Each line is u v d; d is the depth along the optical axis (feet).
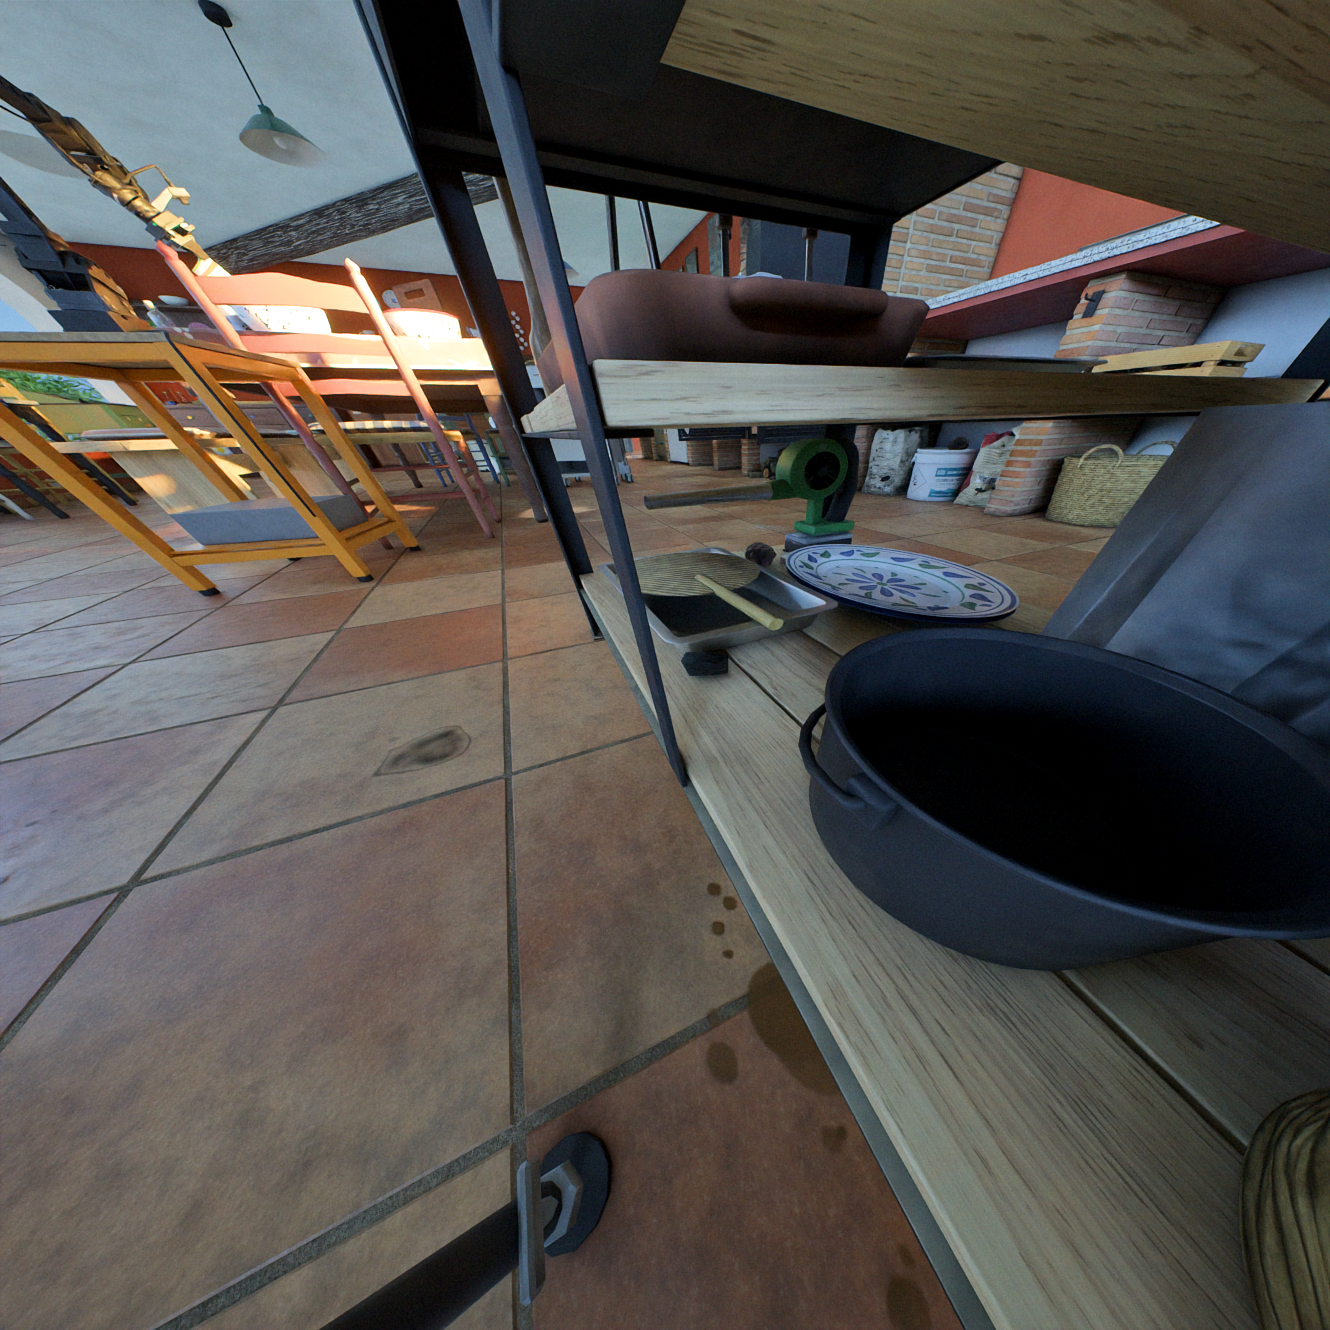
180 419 13.571
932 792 0.848
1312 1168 0.355
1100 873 0.688
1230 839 0.543
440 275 14.581
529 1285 0.498
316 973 0.969
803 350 0.748
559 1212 0.593
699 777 0.924
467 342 4.126
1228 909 0.461
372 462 16.566
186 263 12.409
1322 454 0.553
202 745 1.715
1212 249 3.178
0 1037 0.881
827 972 0.588
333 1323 0.382
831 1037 0.577
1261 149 0.376
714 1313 0.582
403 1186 0.690
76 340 2.291
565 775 1.506
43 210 9.921
